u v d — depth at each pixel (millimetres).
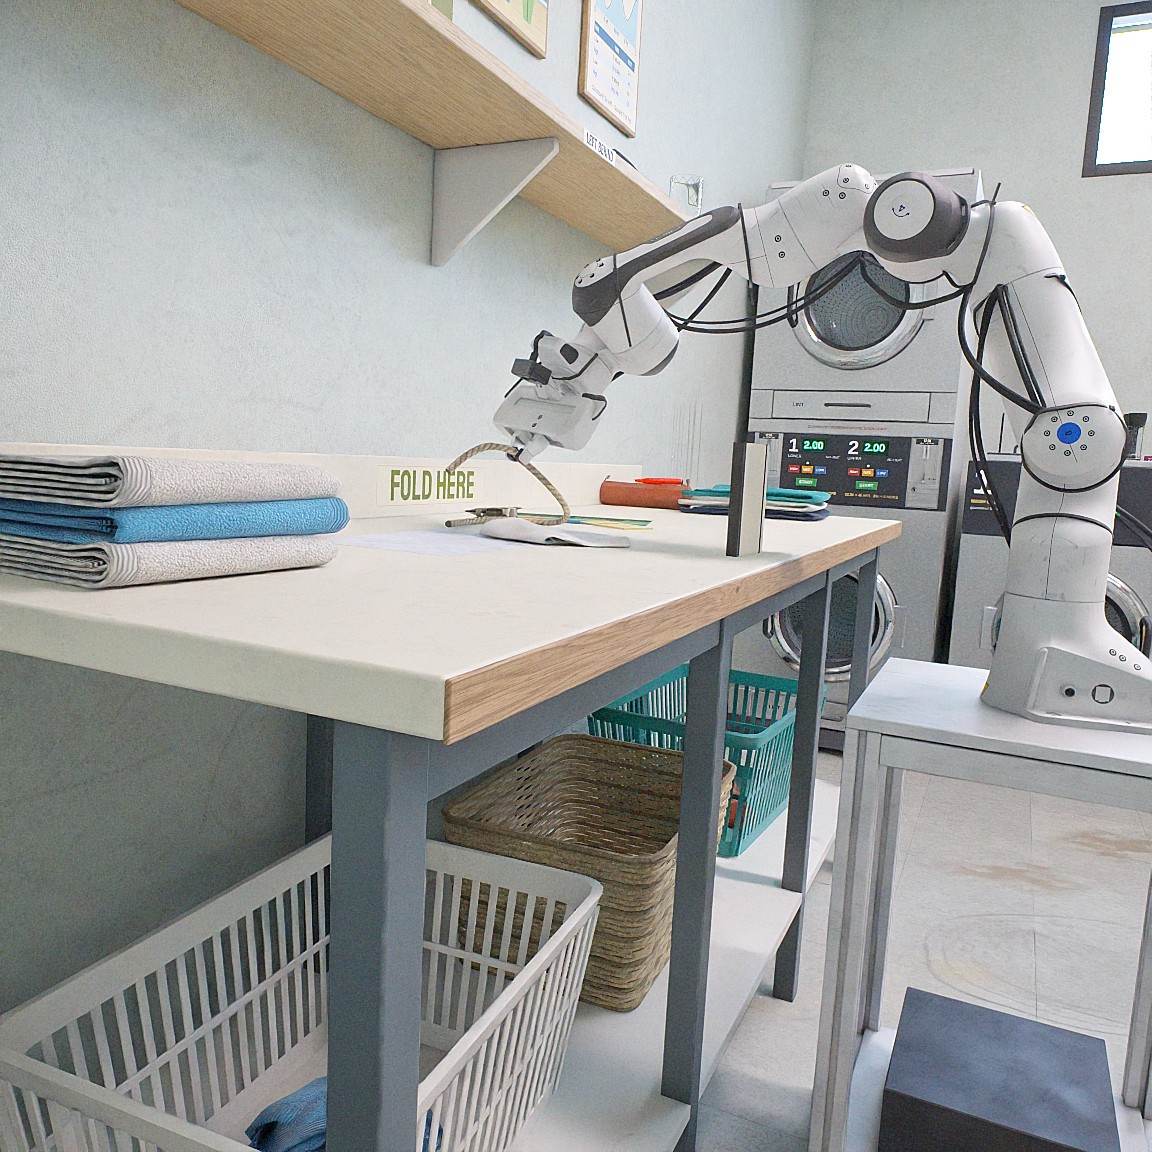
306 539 842
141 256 1093
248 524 774
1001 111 3592
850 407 3176
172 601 650
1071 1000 1839
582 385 1393
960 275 1149
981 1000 1823
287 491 811
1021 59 3547
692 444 2973
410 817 530
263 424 1294
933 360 3054
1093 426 1008
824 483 3236
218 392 1216
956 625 3098
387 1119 540
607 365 1400
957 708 1134
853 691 2308
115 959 937
